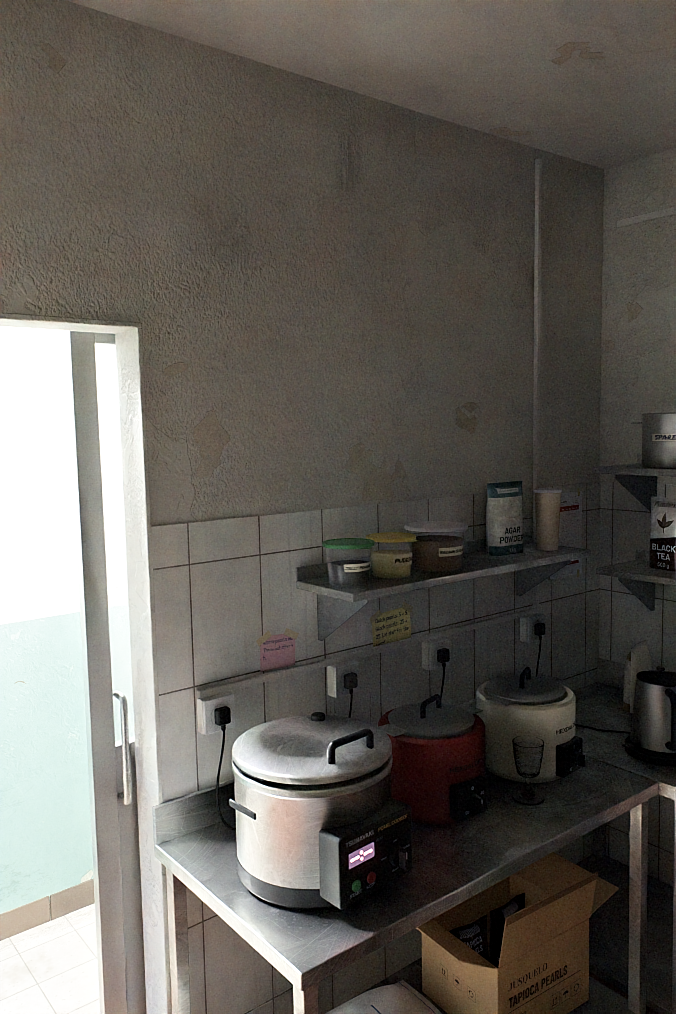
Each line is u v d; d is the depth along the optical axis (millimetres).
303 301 2078
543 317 2685
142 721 1942
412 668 2405
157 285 1826
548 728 2125
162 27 1777
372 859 1620
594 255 2836
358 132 2152
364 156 2170
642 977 2212
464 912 2390
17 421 2825
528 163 2585
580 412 2849
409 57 1944
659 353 2734
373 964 2386
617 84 2129
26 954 2835
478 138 2436
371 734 1689
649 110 2313
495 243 2515
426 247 2334
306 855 1603
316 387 2122
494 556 2423
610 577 2943
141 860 2013
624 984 2336
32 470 2868
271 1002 2159
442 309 2391
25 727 2916
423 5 1707
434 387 2393
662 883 2834
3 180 1609
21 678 2895
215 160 1895
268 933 1554
